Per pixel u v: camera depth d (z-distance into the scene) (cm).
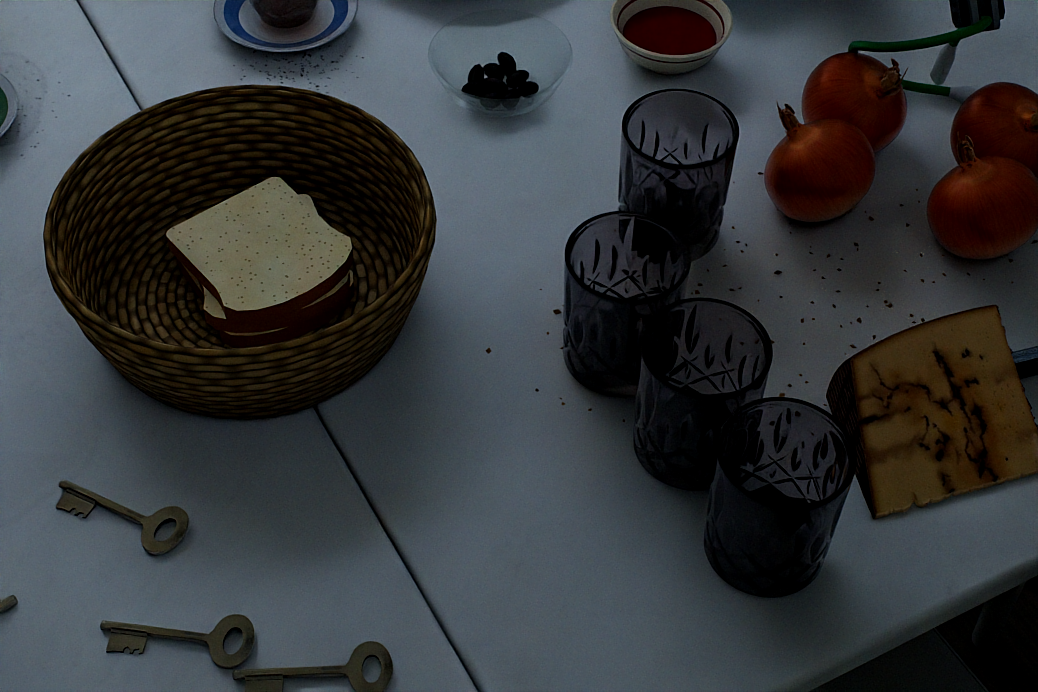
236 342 108.1
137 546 99.1
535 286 113.7
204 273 107.6
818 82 119.5
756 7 134.7
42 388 107.0
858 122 118.2
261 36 130.4
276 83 127.4
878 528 100.9
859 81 118.5
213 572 98.0
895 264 115.7
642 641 95.4
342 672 93.1
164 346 98.2
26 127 123.5
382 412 106.2
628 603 97.0
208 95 113.6
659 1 130.6
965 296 113.8
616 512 101.3
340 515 100.8
